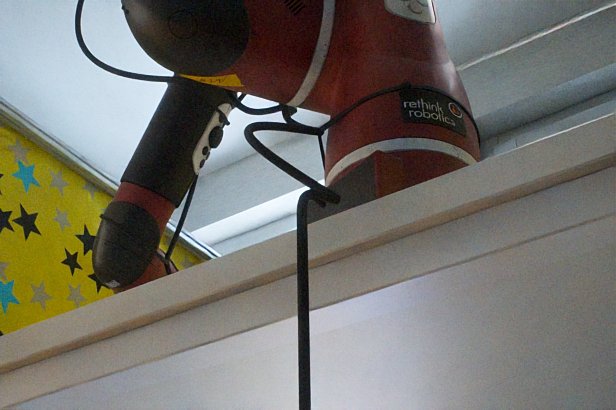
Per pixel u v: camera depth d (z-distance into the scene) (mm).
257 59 937
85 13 2616
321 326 706
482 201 639
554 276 721
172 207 1285
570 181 618
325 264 698
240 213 3046
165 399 897
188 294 747
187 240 2484
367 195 742
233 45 922
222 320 728
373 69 847
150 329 767
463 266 639
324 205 714
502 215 634
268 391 885
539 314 770
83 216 2208
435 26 896
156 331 762
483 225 639
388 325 782
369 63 858
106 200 2299
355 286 674
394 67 838
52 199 2137
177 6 902
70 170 2221
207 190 3183
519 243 618
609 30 2558
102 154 3129
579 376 869
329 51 947
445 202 653
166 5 904
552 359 839
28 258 2014
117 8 2603
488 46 2746
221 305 736
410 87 812
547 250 624
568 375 867
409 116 792
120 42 2710
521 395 902
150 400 898
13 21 2637
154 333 762
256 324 707
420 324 781
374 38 878
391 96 810
